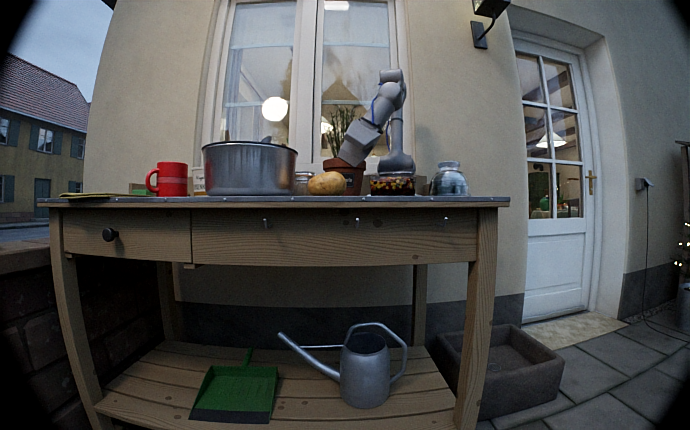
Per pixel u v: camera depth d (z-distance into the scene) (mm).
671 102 1312
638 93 1275
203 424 516
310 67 1199
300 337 1115
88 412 451
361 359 647
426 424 560
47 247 474
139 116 1072
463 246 530
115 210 481
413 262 522
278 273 1113
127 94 1067
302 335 1116
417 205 483
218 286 1094
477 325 521
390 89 677
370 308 1137
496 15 1062
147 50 1074
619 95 1257
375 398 638
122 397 531
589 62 1452
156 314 980
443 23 1175
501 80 1191
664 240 1282
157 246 488
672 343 821
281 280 1113
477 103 1180
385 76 706
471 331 531
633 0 1309
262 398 653
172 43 1084
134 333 816
